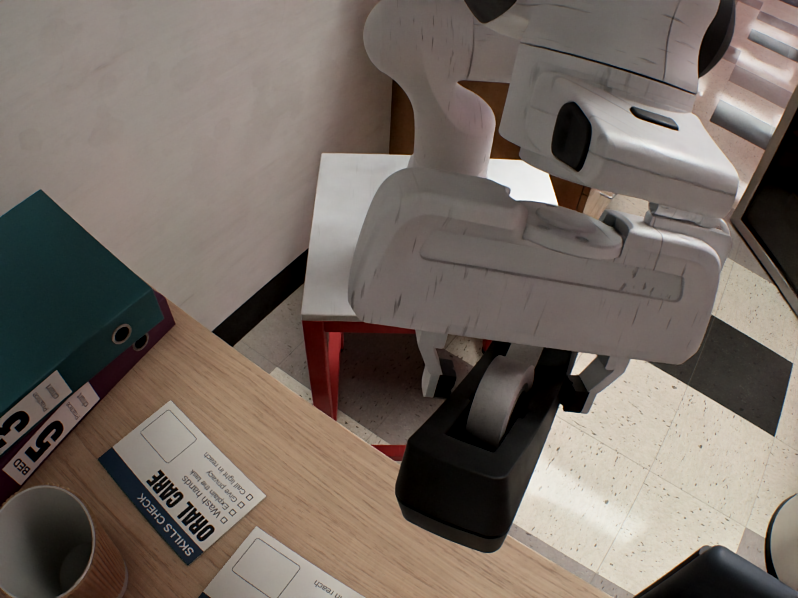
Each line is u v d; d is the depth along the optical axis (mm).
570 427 1409
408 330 865
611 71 218
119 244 1037
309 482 543
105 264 576
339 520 520
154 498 519
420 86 704
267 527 512
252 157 1237
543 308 293
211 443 560
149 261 1129
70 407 542
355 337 1561
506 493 263
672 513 1259
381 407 1431
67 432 551
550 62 232
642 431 1403
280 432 575
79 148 853
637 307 296
